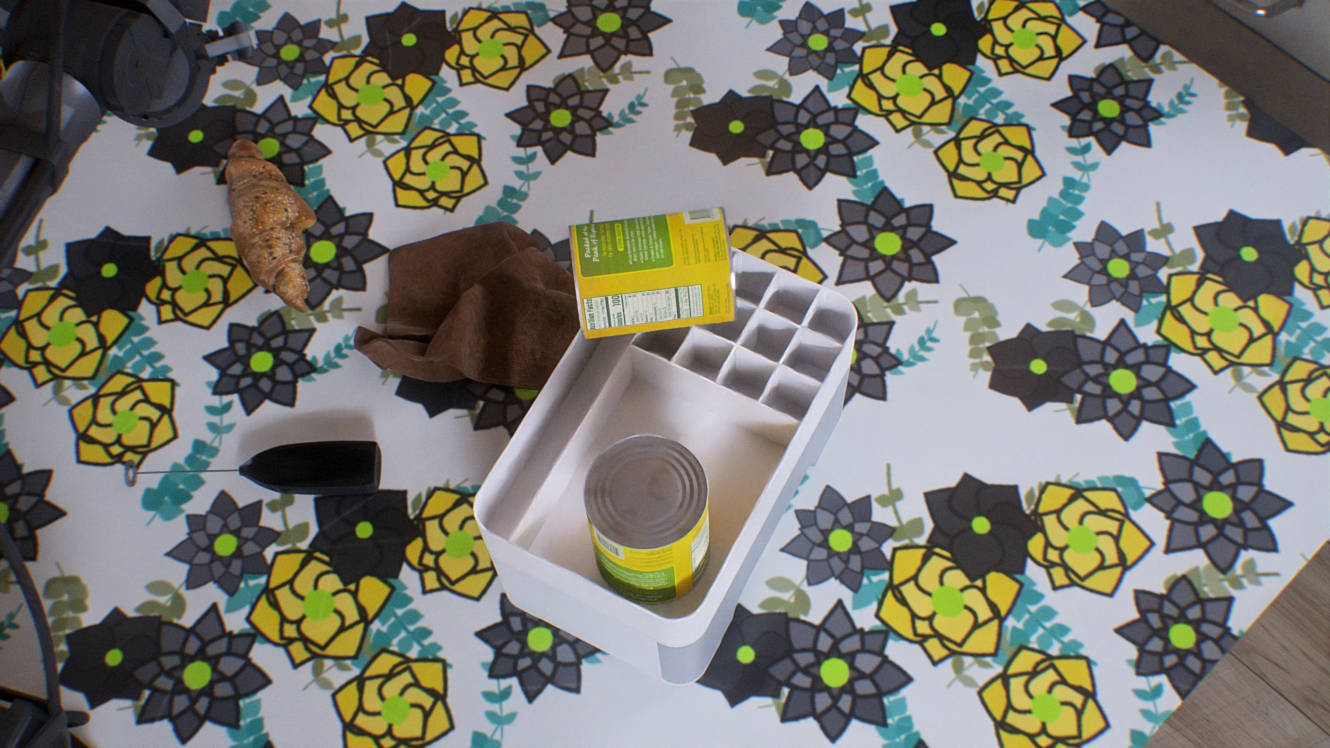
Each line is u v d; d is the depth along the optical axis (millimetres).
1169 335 1266
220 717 1164
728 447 1127
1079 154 1343
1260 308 1273
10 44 934
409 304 1302
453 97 1394
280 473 1220
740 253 1141
